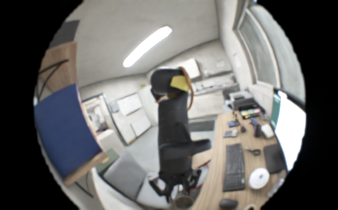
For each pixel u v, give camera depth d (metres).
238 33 0.657
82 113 0.210
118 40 0.968
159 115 0.174
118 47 1.165
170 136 0.147
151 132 3.179
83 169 0.123
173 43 1.886
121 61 1.778
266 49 0.637
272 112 0.275
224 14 0.518
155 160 1.617
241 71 1.243
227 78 2.278
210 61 2.366
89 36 0.466
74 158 0.124
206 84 2.746
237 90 1.762
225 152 0.497
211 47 2.134
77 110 0.191
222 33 1.228
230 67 2.085
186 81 0.183
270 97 0.426
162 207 0.348
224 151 0.511
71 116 0.163
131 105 3.081
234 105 0.992
